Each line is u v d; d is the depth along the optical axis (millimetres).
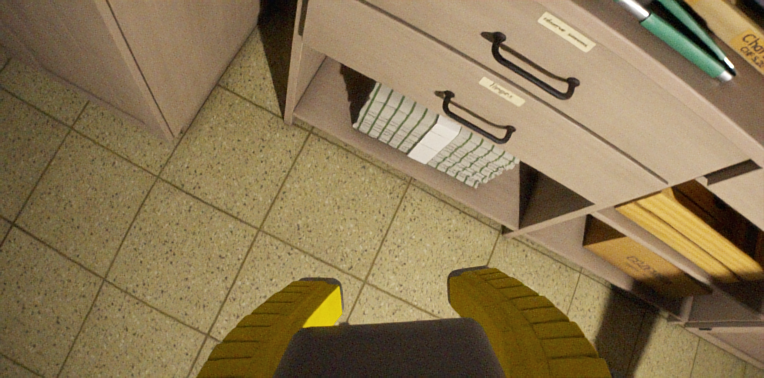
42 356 973
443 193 1338
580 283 1389
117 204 1106
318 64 1179
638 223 989
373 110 1061
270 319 147
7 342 956
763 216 667
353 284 1219
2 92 1075
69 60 828
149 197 1132
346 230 1246
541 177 1280
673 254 1010
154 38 734
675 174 691
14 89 1085
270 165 1232
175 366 1060
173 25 777
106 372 1010
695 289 1180
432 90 791
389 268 1252
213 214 1167
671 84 496
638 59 489
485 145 1034
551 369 103
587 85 610
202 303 1112
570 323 127
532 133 779
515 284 166
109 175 1115
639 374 1377
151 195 1135
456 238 1318
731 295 1039
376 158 1310
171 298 1095
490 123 808
